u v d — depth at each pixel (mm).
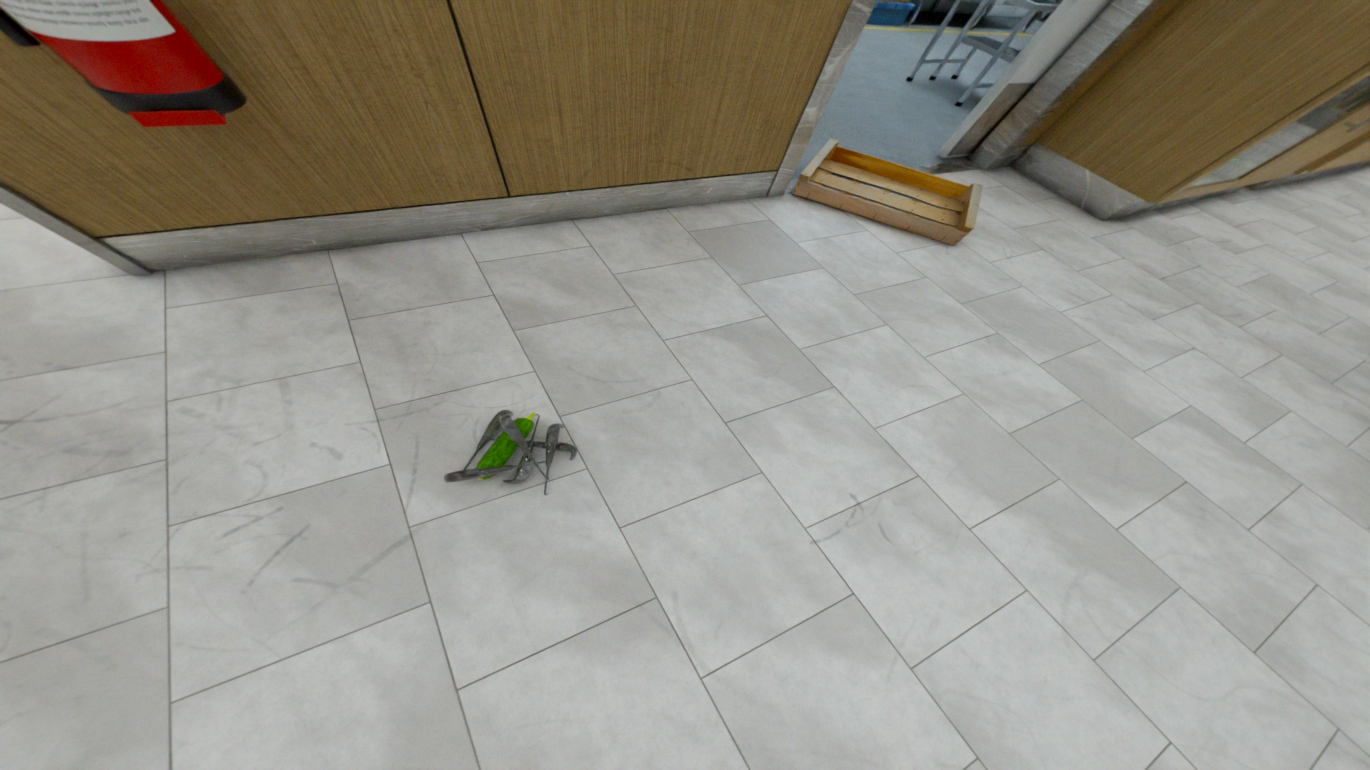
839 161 1495
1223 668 669
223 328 770
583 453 728
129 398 673
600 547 642
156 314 767
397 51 647
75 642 498
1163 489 861
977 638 643
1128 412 978
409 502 641
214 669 501
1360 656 713
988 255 1293
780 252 1150
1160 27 1240
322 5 572
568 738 510
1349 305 1436
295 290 843
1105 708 612
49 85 547
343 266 898
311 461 656
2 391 651
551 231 1064
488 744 497
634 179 1053
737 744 530
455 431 718
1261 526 842
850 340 987
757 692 564
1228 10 1133
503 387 781
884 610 648
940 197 1456
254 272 855
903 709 576
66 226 690
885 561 692
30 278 774
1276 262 1549
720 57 845
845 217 1304
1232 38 1147
